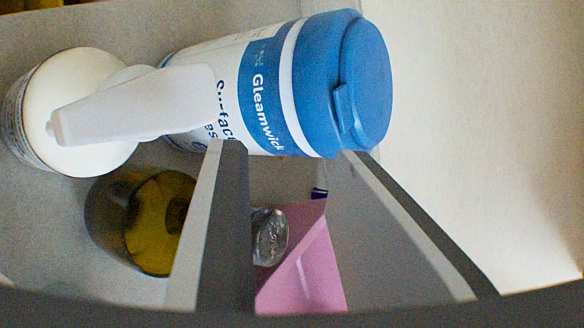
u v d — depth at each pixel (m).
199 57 0.258
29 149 0.140
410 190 0.537
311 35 0.198
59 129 0.072
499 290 0.504
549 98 0.374
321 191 0.583
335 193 0.082
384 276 0.052
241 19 0.396
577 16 0.319
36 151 0.136
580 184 0.381
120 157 0.161
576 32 0.327
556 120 0.378
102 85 0.120
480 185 0.469
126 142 0.153
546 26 0.347
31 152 0.141
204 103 0.110
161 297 0.304
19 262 0.193
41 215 0.210
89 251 0.243
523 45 0.372
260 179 0.438
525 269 0.466
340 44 0.194
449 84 0.446
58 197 0.222
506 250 0.476
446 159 0.486
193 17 0.332
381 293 0.052
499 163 0.442
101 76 0.135
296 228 0.358
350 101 0.194
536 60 0.369
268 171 0.453
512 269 0.479
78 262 0.234
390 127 0.519
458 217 0.506
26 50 0.195
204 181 0.054
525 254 0.459
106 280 0.255
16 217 0.193
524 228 0.449
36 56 0.202
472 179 0.473
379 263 0.054
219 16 0.364
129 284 0.275
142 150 0.289
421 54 0.452
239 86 0.225
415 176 0.524
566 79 0.354
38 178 0.209
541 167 0.409
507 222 0.462
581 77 0.341
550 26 0.344
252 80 0.219
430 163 0.503
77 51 0.142
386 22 0.462
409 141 0.510
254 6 0.415
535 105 0.388
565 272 0.427
